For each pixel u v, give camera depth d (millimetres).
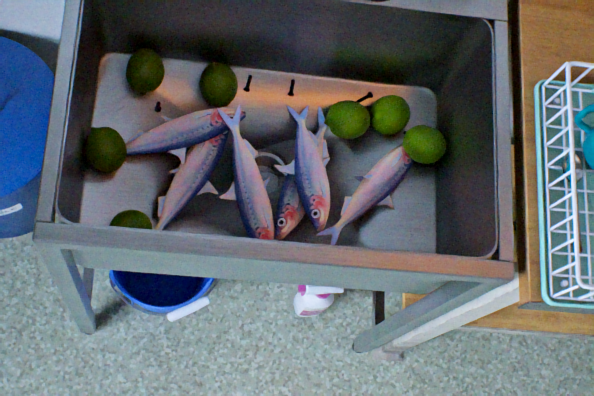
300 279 1346
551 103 1252
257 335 1947
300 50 1409
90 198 1373
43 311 1890
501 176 1208
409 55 1407
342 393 1939
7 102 1575
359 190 1412
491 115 1242
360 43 1376
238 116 1374
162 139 1376
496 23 1278
